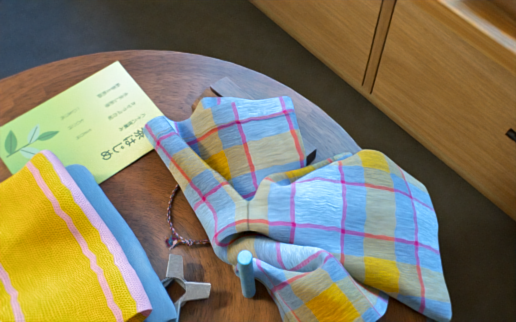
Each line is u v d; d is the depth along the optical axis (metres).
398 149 1.143
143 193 0.487
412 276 0.441
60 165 0.456
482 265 1.034
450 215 1.078
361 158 0.485
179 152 0.471
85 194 0.461
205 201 0.462
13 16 1.286
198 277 0.454
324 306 0.384
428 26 0.861
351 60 1.074
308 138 0.515
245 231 0.451
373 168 0.479
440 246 1.049
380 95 1.074
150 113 0.525
